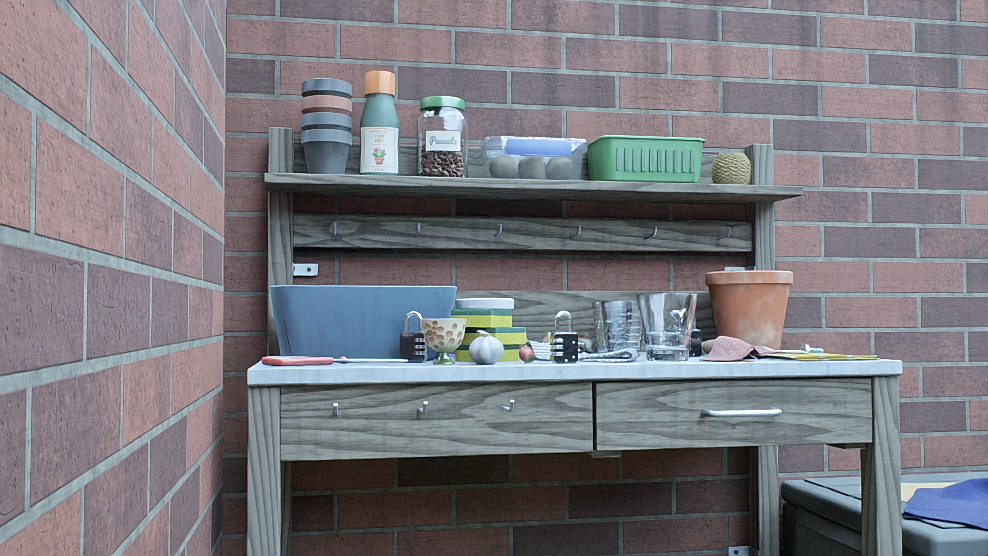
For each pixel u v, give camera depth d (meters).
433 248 1.709
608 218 1.821
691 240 1.802
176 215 0.959
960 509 1.503
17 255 0.470
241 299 1.684
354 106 1.736
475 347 1.321
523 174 1.684
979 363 1.961
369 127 1.619
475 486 1.750
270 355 1.635
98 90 0.633
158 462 0.864
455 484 1.743
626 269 1.823
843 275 1.910
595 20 1.832
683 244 1.799
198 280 1.123
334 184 1.558
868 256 1.923
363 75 1.742
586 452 1.380
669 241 1.794
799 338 1.886
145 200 0.797
